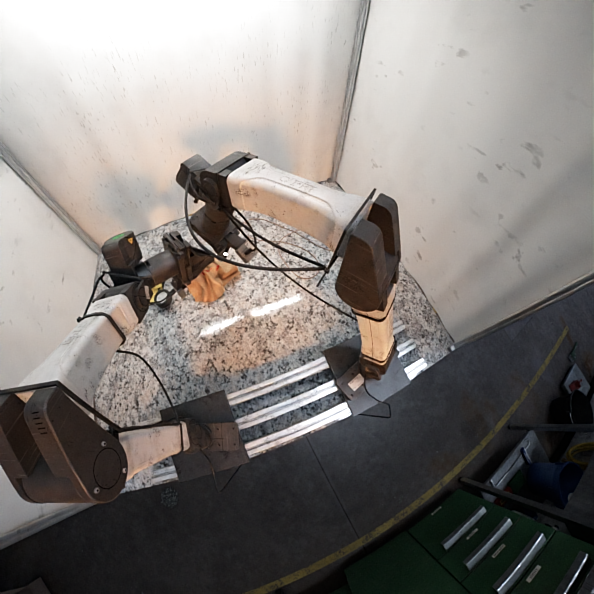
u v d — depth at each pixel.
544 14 0.146
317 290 0.714
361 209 0.213
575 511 0.412
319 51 0.486
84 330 0.198
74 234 0.623
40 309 0.414
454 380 1.344
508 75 0.237
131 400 0.519
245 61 0.456
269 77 0.523
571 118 0.190
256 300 0.690
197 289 0.662
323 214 0.224
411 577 0.547
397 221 0.243
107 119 0.428
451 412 1.237
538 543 0.383
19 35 0.194
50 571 0.595
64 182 0.489
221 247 0.443
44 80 0.279
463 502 0.793
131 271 0.317
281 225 0.845
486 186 0.386
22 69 0.238
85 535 0.747
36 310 0.400
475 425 1.182
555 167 0.241
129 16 0.268
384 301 0.270
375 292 0.241
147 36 0.316
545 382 1.301
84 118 0.391
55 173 0.453
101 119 0.418
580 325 1.580
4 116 0.277
